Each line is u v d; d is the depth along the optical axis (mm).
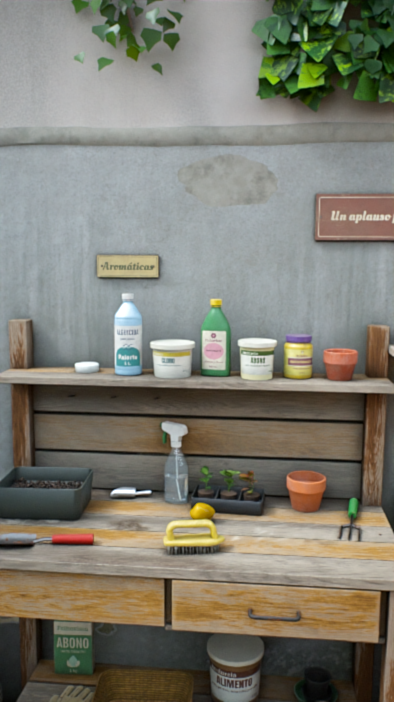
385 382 1941
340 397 2076
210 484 2161
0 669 2374
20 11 2029
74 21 2017
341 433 2092
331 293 2061
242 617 1651
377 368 2011
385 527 1911
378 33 1817
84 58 2030
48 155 2089
